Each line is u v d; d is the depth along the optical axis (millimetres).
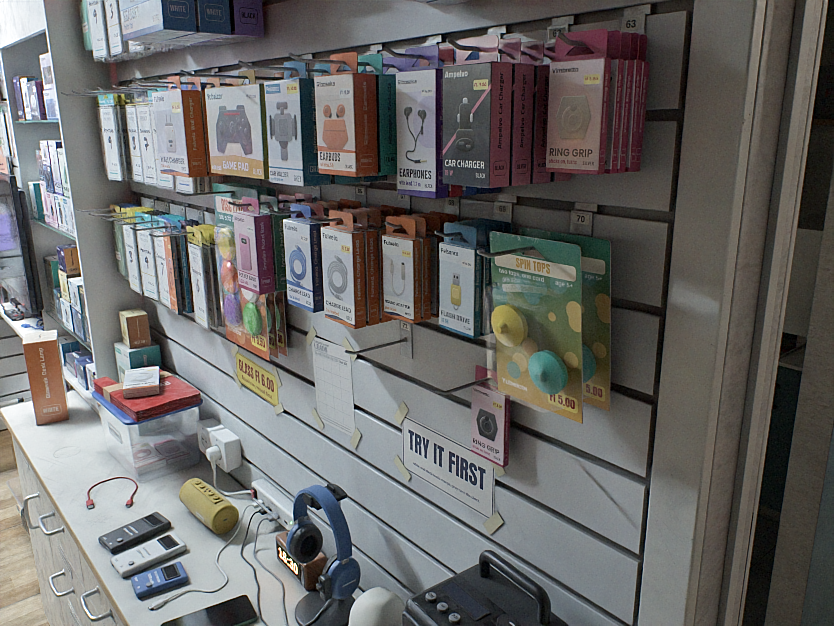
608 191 736
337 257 949
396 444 1140
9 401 3418
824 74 2881
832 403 1900
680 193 671
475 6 835
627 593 815
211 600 1300
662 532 759
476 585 896
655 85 673
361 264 932
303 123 902
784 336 3034
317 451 1363
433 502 1109
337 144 840
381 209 982
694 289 678
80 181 1875
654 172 691
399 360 1091
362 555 1299
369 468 1221
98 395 1809
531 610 850
